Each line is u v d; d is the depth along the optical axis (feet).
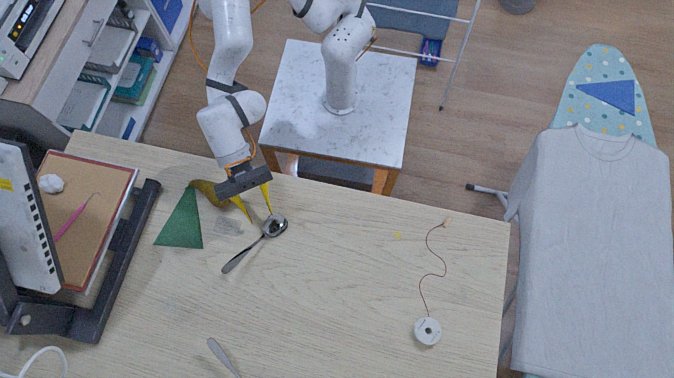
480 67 7.362
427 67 7.366
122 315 3.145
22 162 2.076
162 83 7.249
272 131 4.352
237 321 3.128
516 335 3.322
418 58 7.431
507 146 6.846
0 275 2.393
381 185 5.859
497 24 7.674
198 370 3.015
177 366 3.025
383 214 3.402
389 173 4.405
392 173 4.388
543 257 3.392
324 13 3.356
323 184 3.491
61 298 3.189
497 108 7.085
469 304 3.162
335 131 4.349
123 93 6.565
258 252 3.302
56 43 4.702
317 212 3.410
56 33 4.749
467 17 7.730
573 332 3.203
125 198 3.052
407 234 3.345
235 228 3.368
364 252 3.298
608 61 4.047
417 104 7.117
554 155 3.692
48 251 2.380
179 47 7.532
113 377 3.002
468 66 7.370
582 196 3.571
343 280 3.226
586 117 3.842
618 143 3.747
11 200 2.149
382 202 3.436
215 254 3.298
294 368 3.017
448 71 7.337
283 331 3.102
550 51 7.470
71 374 3.009
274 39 7.582
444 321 3.121
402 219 3.387
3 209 2.195
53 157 3.146
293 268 3.258
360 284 3.215
